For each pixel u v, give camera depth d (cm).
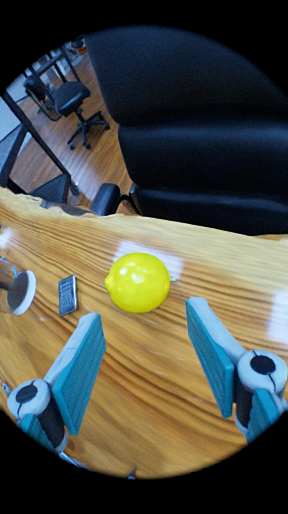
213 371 6.9
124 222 28.3
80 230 31.1
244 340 17.0
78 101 153.3
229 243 21.2
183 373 17.8
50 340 24.9
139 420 17.4
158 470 14.7
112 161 162.7
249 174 27.9
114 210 47.2
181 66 20.1
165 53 19.6
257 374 5.1
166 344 19.5
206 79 20.1
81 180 168.9
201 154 29.1
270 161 24.8
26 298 28.5
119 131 34.2
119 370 20.2
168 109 25.8
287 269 17.8
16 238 38.0
